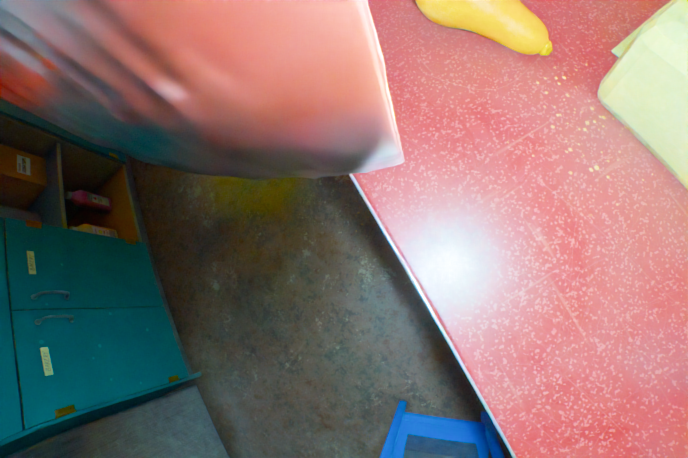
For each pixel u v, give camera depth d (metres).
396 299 1.121
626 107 0.186
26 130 1.014
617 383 0.177
